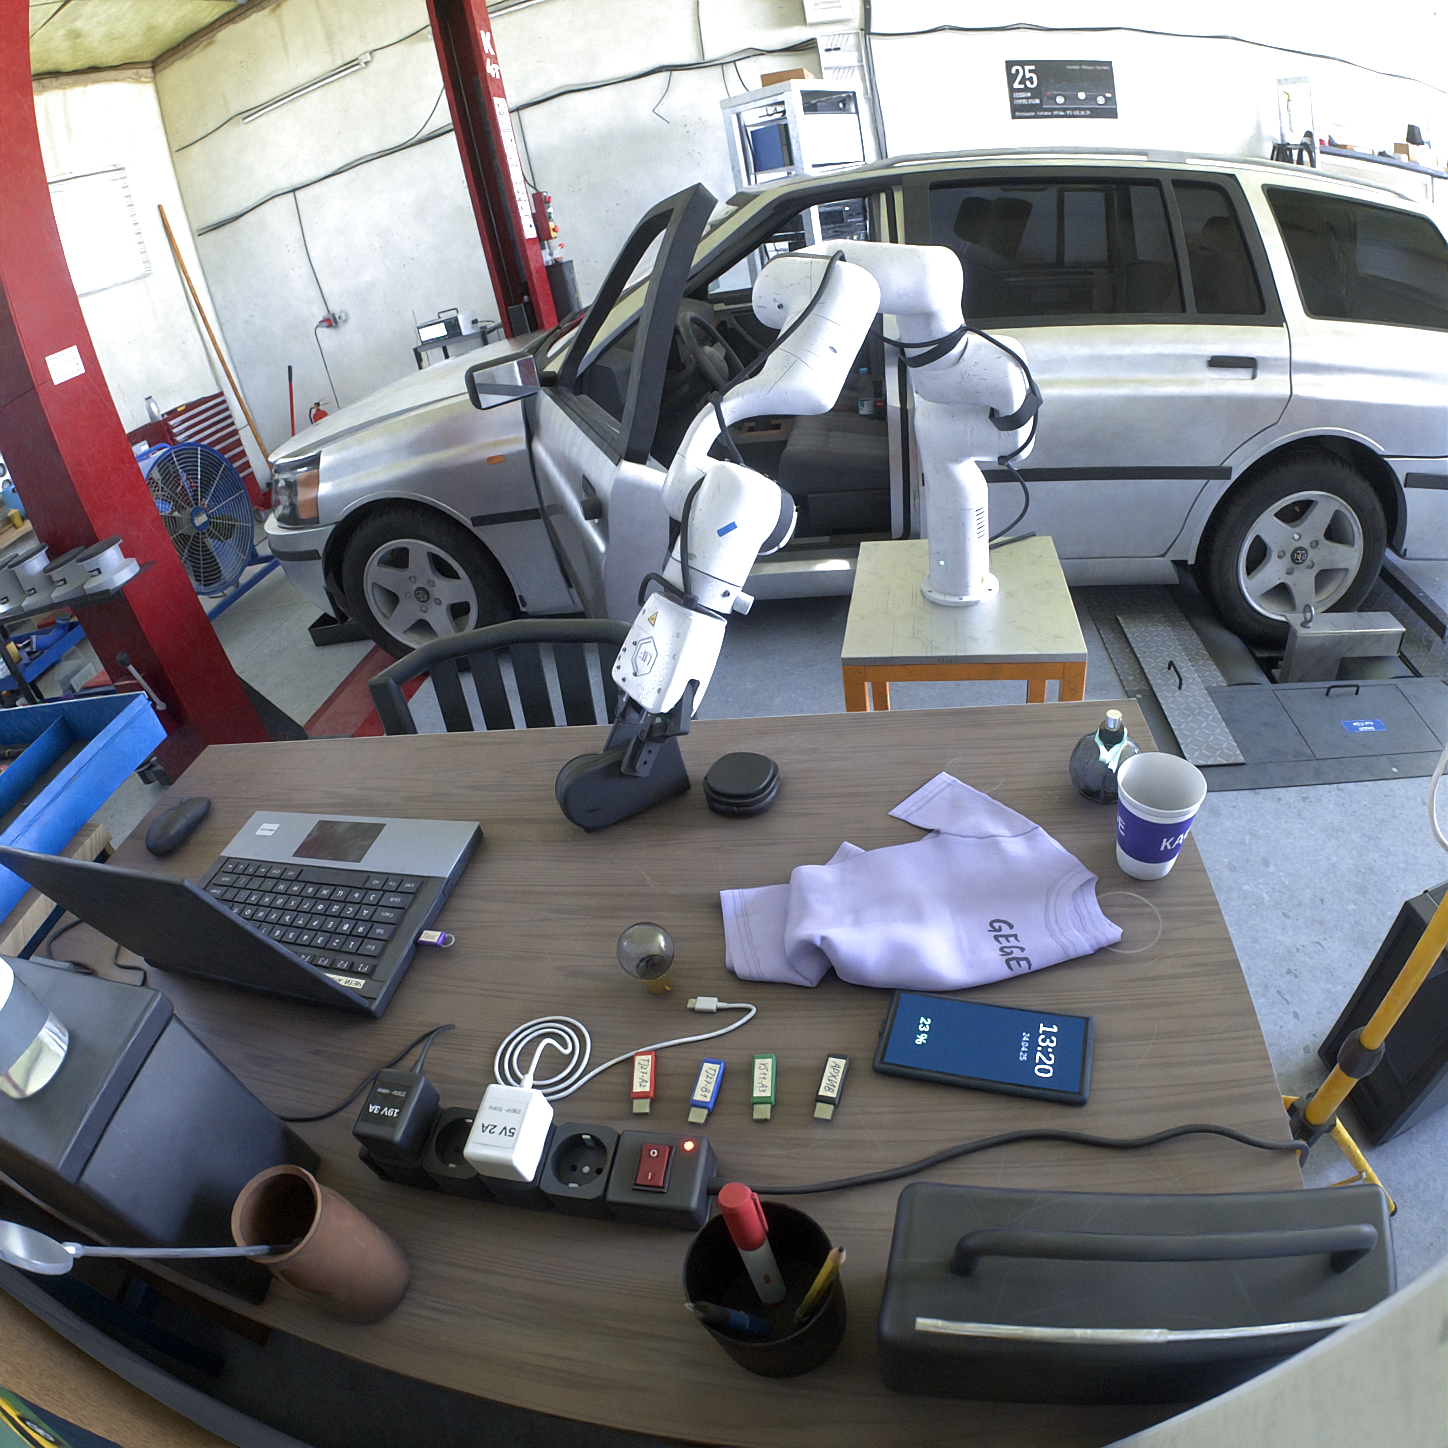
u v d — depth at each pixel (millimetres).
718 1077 558
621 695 821
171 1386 725
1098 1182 444
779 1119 530
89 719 1130
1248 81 3679
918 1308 291
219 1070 454
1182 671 2062
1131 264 2914
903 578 1313
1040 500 2067
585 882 760
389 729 1132
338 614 2692
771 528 759
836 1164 495
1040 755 796
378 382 5994
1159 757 633
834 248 854
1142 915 610
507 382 1831
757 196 1975
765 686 2374
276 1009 675
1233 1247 245
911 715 889
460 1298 444
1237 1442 141
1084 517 2077
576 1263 460
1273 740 1782
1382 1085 936
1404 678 1860
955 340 930
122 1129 365
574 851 798
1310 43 3332
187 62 4309
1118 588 2506
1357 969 1233
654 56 4317
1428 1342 80
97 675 3151
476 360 2618
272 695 2941
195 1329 999
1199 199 4290
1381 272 4197
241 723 1998
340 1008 653
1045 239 4701
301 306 5639
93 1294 756
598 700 2468
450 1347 415
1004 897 651
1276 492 1930
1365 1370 97
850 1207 468
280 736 2214
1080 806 726
